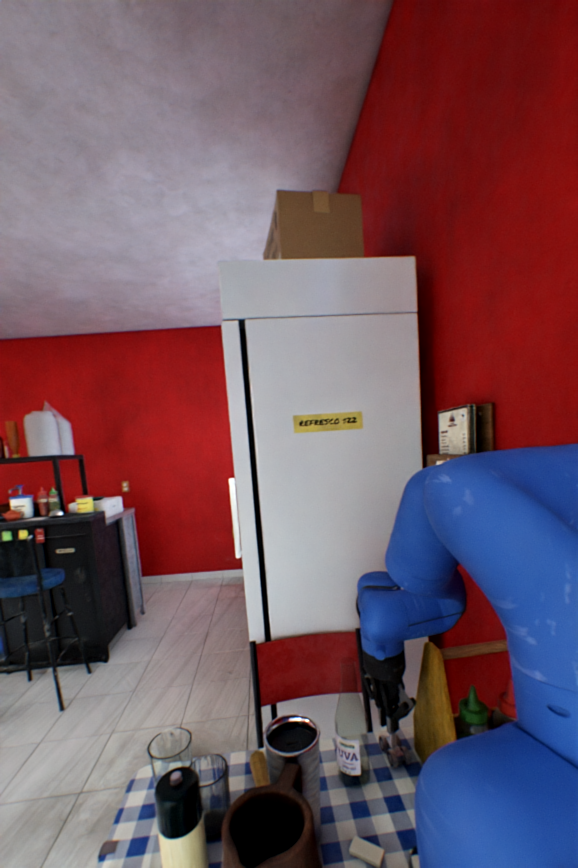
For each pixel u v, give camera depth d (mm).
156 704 2117
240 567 4250
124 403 4021
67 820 1458
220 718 1970
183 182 1887
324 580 1126
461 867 191
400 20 1141
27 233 2204
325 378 1065
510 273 757
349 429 1086
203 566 4237
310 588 1124
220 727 1901
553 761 211
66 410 4013
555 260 646
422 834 225
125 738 1872
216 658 2558
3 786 1637
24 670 2565
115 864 576
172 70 1341
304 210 1114
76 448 4058
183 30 1219
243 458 1065
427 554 407
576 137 587
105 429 4045
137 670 2478
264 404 1056
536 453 272
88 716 2056
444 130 952
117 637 2972
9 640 2525
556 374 663
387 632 554
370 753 751
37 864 1303
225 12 1178
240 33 1239
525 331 729
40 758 1781
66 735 1922
